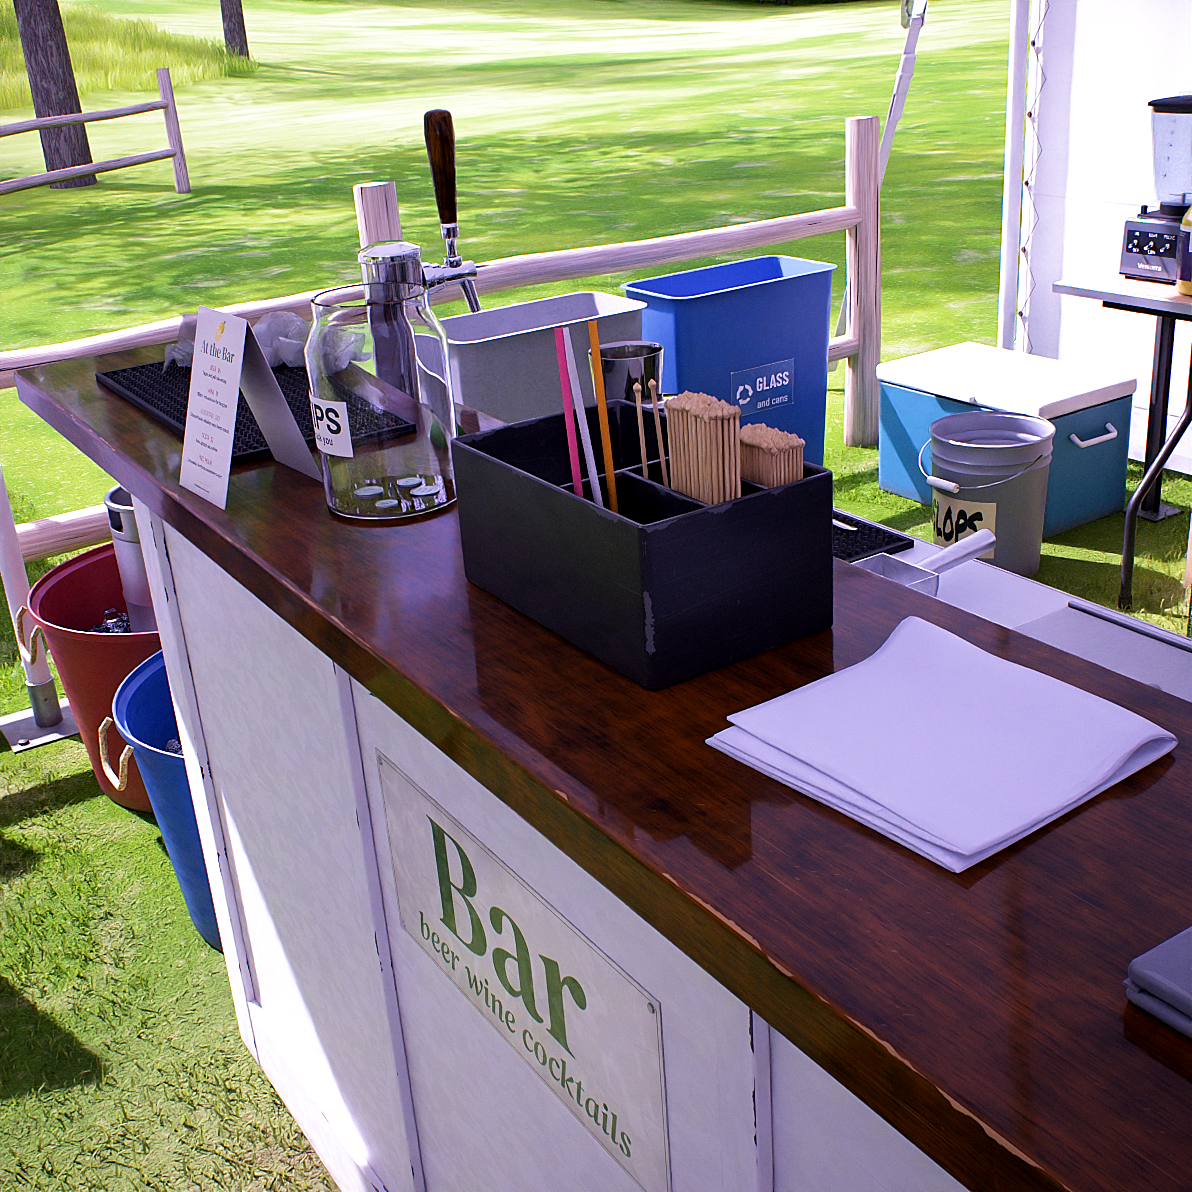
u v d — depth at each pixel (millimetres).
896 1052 565
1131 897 645
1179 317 3146
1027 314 4564
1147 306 3094
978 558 3613
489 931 1223
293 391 1560
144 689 2514
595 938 1048
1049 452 3551
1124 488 4016
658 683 860
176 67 26970
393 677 926
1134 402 4308
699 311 3446
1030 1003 585
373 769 1374
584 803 751
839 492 4348
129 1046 2240
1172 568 3654
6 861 2742
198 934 2498
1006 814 697
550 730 827
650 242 4085
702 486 866
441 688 886
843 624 931
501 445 1029
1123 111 4076
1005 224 4451
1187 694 1224
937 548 1598
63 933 2529
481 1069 1339
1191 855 671
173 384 1633
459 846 1229
